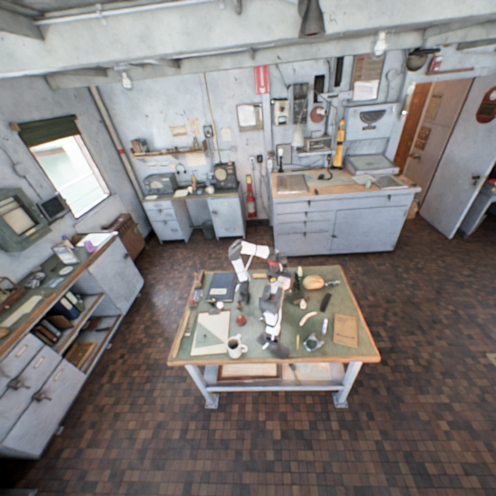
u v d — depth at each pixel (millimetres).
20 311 1591
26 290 1774
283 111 2841
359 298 2492
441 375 1799
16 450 1415
